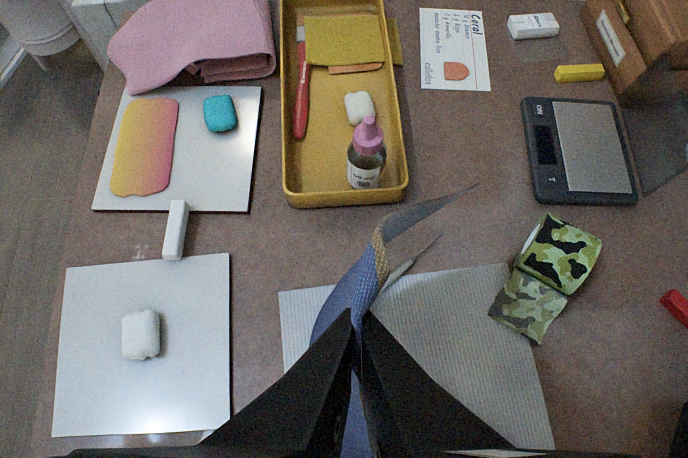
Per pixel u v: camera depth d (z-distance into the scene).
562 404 0.372
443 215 0.443
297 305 0.404
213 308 0.401
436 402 0.080
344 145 0.473
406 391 0.083
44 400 0.375
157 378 0.377
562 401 0.373
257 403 0.080
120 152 0.462
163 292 0.407
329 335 0.106
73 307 0.402
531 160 0.455
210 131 0.475
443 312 0.401
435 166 0.465
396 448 0.075
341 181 0.456
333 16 0.540
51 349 0.393
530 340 0.395
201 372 0.379
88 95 1.440
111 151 0.466
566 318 0.402
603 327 0.398
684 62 0.428
